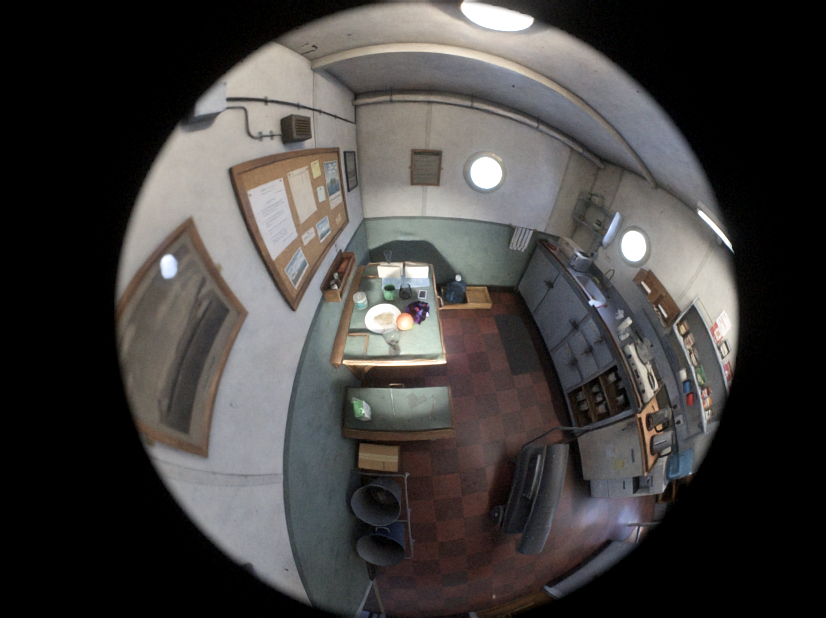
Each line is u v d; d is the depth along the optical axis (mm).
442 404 1027
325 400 764
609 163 707
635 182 511
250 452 215
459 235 1755
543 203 1406
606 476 495
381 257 1903
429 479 1011
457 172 1233
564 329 1454
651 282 666
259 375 353
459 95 649
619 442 548
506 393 1511
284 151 312
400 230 1670
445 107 750
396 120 830
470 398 1485
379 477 986
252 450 226
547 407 1387
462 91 587
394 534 504
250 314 340
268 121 161
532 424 1291
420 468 1073
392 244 1789
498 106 691
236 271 275
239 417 230
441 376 1619
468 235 1757
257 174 241
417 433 926
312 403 635
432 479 1012
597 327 1039
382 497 837
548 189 1269
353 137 851
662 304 555
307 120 288
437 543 586
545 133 801
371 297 1209
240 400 253
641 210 586
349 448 925
